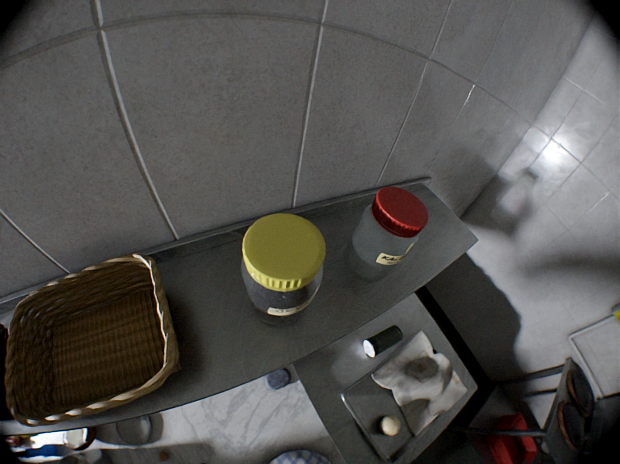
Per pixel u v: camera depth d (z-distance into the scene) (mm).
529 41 249
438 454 895
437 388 531
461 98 329
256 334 247
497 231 1049
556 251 722
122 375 171
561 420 385
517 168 842
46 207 138
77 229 179
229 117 196
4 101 57
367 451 427
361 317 281
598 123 388
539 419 729
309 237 187
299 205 367
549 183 698
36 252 155
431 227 432
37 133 93
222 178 250
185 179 224
